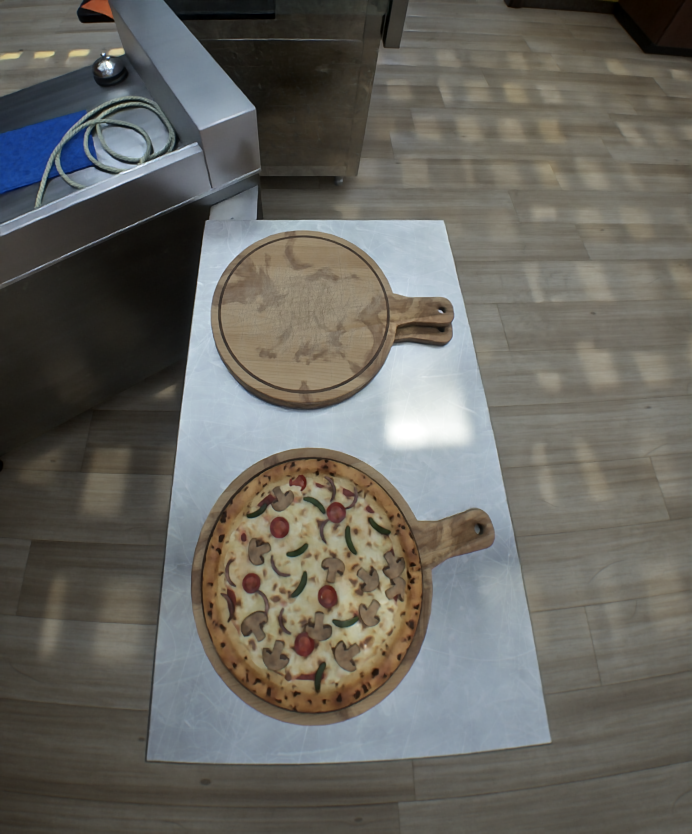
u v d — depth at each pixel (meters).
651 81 2.627
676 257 1.859
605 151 2.238
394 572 0.553
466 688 0.499
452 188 2.064
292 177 2.088
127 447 1.404
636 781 0.919
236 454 0.661
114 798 0.911
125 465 1.372
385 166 2.138
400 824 0.894
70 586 1.177
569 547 1.246
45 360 1.036
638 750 0.956
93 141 1.004
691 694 1.017
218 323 0.746
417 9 3.024
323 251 0.832
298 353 0.718
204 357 0.748
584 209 2.007
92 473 1.355
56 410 1.239
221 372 0.734
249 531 0.582
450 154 2.194
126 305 1.058
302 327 0.744
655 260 1.849
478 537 0.584
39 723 0.989
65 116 1.048
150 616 1.145
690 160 2.222
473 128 2.311
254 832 0.884
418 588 0.537
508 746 0.462
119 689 1.045
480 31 2.880
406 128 2.299
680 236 1.927
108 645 1.101
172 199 0.878
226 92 0.849
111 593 1.173
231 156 0.882
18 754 0.947
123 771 0.944
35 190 0.917
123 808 0.900
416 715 0.484
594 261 1.842
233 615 0.527
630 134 2.324
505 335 1.646
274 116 1.647
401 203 2.007
